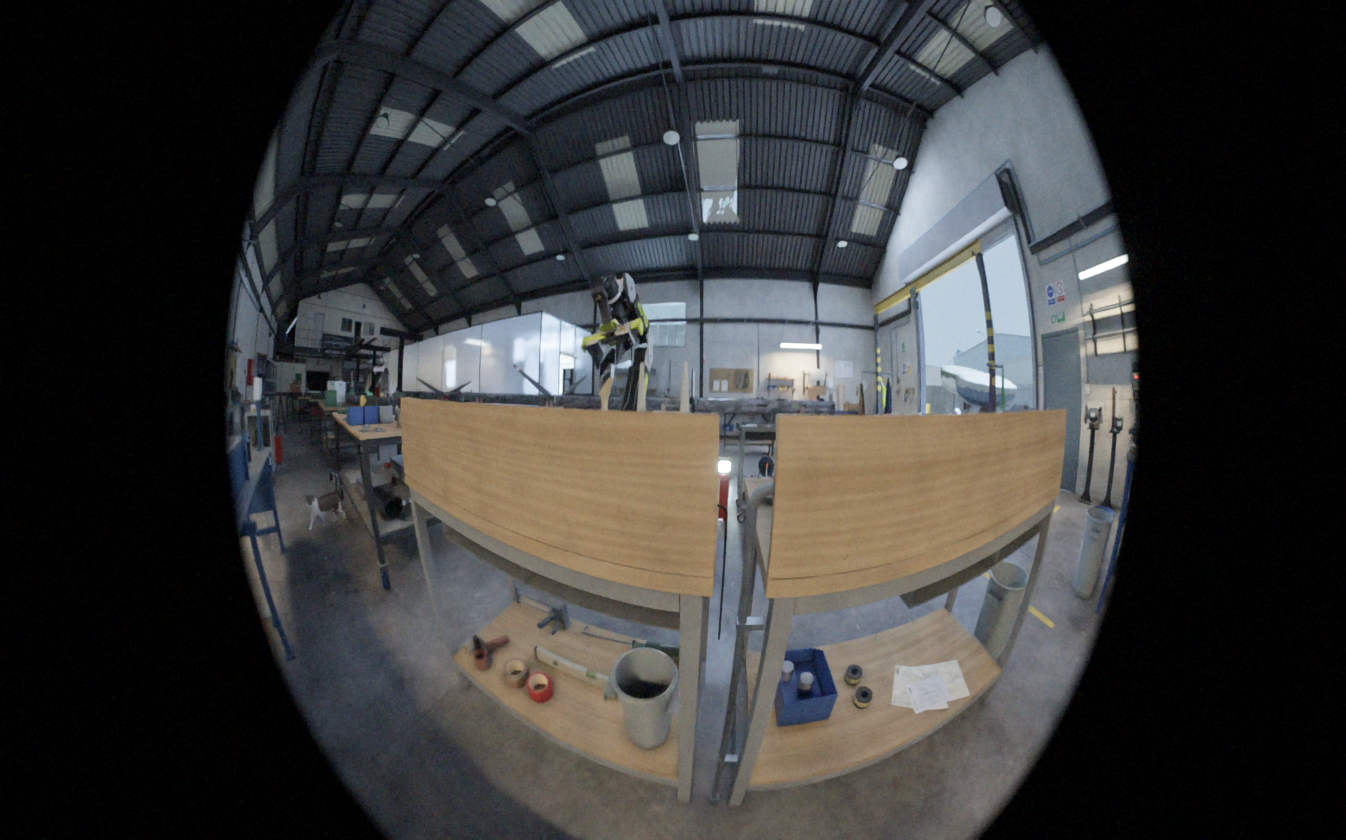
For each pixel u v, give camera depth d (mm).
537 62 3116
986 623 470
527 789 354
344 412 1279
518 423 497
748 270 8855
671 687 573
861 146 4774
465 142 4431
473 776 281
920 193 4490
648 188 6969
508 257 8917
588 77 4102
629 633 1314
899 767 295
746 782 412
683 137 5732
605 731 585
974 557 323
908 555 361
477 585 1350
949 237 3422
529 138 5084
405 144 2848
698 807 423
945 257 3889
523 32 2236
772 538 413
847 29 2187
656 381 9681
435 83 1855
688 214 7589
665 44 3474
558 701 654
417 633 717
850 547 387
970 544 322
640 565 451
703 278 9340
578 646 953
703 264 9129
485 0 1190
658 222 7893
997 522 299
